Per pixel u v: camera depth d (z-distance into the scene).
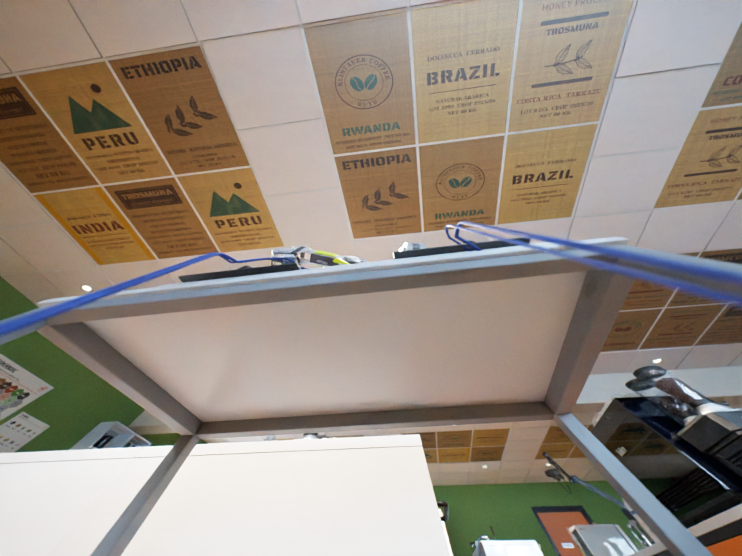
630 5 1.224
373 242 1.957
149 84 1.413
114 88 1.425
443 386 0.477
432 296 0.352
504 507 4.601
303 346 0.414
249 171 1.674
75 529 0.493
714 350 2.654
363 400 0.507
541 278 0.333
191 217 1.861
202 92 1.432
